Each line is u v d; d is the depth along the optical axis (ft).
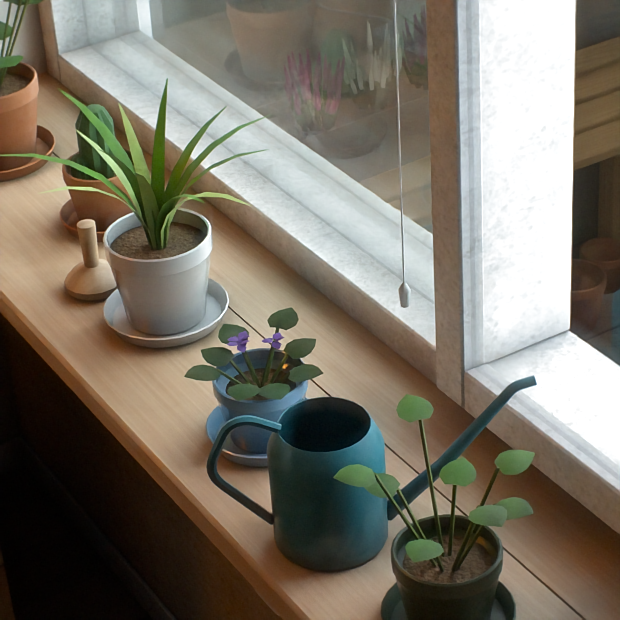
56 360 6.911
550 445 5.810
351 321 6.957
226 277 7.284
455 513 5.953
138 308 6.862
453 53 5.542
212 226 7.635
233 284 7.236
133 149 6.845
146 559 9.155
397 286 6.862
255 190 7.560
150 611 9.311
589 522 5.872
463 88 5.606
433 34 5.605
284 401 6.121
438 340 6.225
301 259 7.207
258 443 6.228
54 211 7.829
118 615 9.372
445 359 6.227
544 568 5.698
